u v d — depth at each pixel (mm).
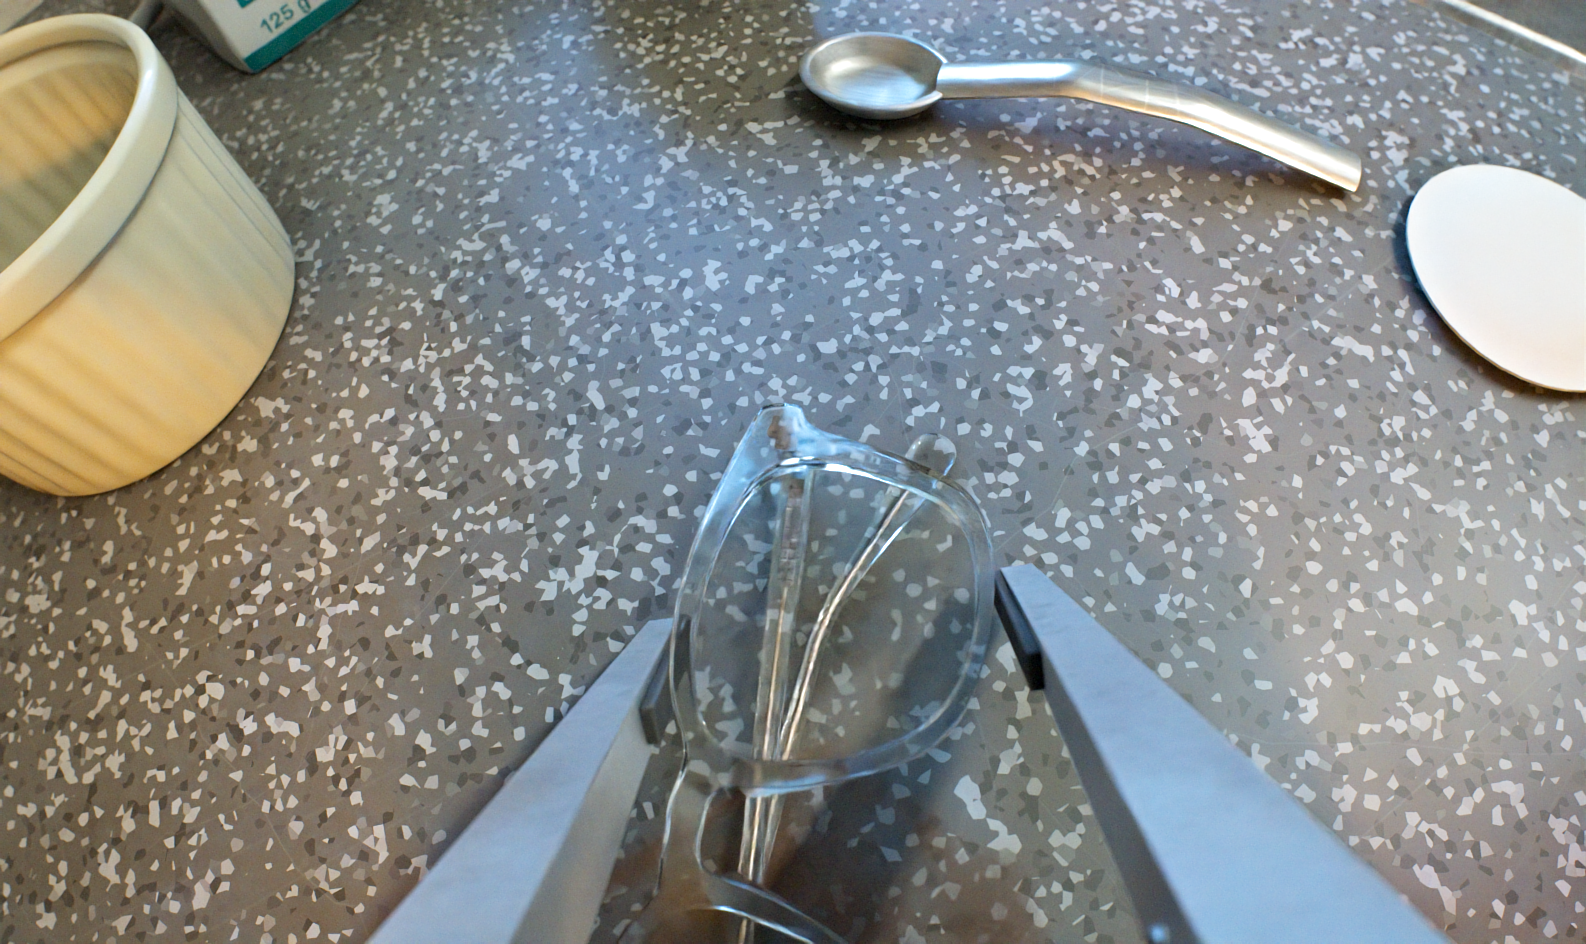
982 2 233
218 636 165
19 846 146
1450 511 157
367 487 178
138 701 159
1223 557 157
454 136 225
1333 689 145
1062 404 174
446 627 163
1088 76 192
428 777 150
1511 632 145
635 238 203
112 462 173
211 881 143
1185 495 163
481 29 246
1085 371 177
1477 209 182
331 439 184
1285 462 165
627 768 111
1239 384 173
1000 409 175
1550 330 166
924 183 204
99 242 144
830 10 236
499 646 160
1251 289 184
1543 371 164
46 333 144
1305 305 181
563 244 204
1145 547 159
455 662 159
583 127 222
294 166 226
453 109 230
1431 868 129
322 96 239
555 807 94
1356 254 186
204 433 185
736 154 213
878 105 204
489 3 251
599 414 182
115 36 167
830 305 190
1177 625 152
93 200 141
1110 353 179
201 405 180
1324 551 156
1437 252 179
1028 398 176
